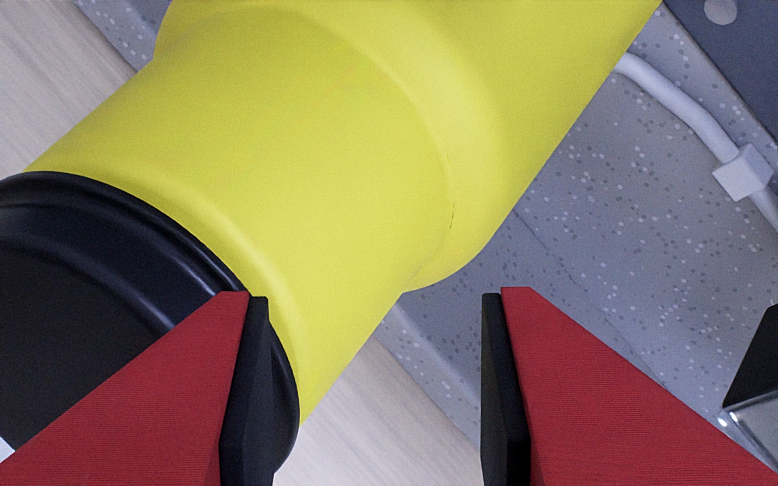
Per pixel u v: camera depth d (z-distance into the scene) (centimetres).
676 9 39.7
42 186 20.8
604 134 44.2
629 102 43.0
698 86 41.6
